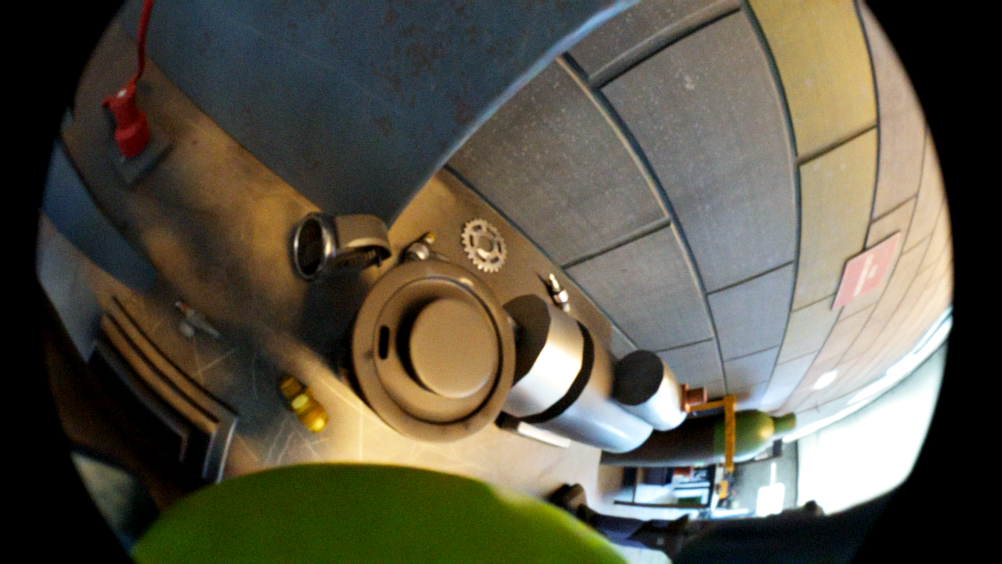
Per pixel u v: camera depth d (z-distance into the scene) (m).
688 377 0.664
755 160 0.180
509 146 0.281
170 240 0.095
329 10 0.068
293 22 0.069
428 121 0.118
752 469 5.852
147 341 0.063
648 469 1.719
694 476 3.147
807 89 0.081
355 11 0.070
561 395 0.169
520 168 0.301
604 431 0.203
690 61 0.142
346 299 0.197
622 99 0.201
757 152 0.172
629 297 0.437
